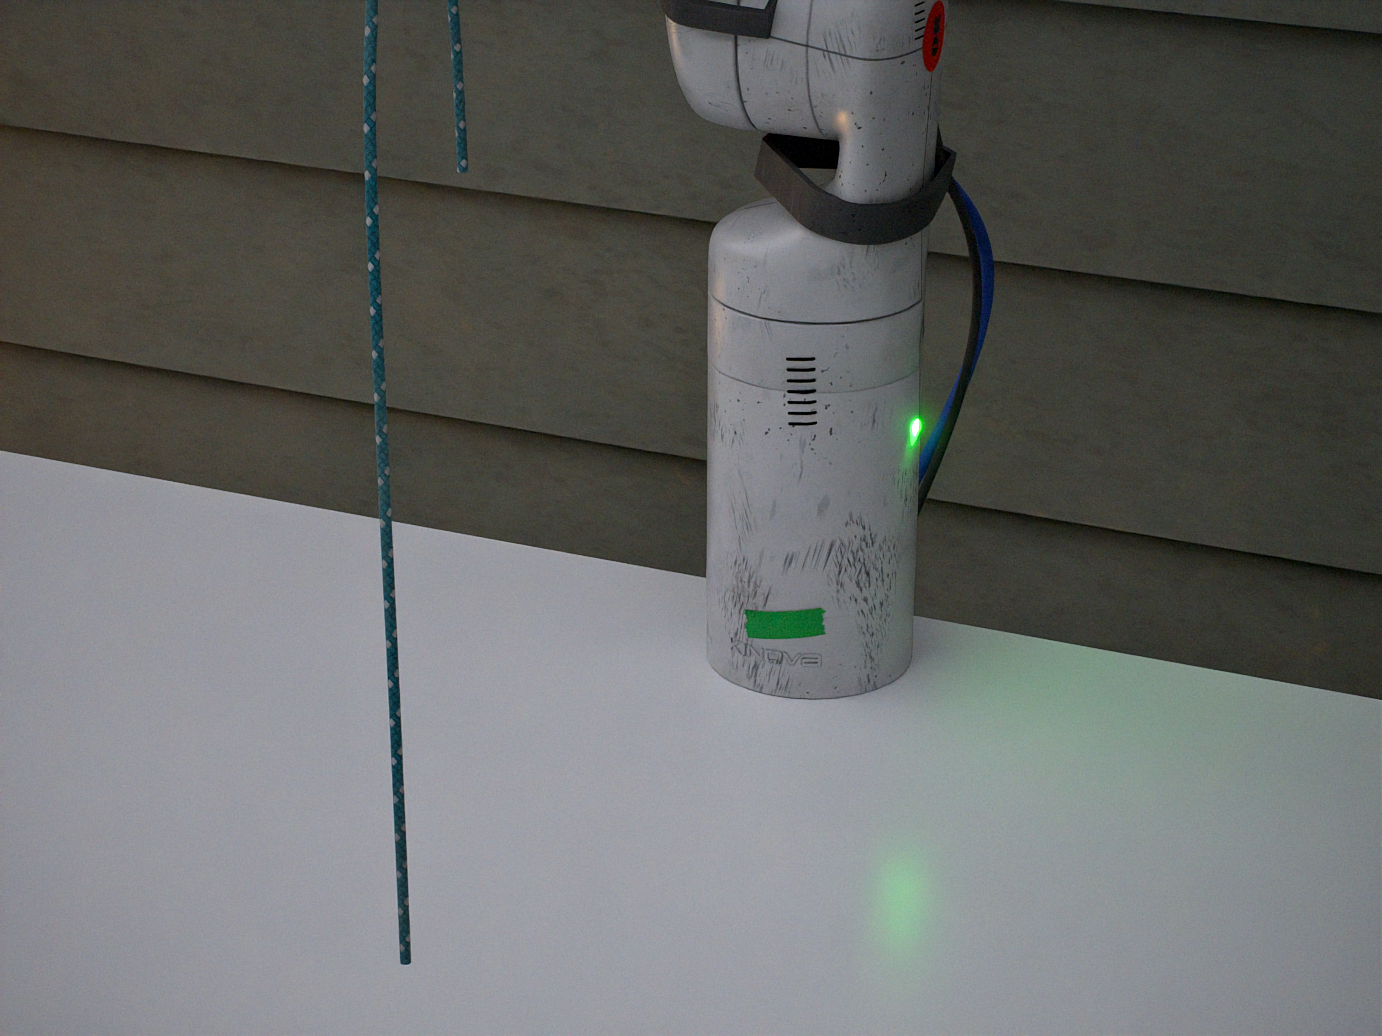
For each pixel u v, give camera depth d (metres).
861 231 1.212
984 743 1.266
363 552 1.446
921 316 1.269
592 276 1.828
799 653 1.295
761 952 1.113
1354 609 1.706
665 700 1.302
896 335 1.252
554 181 1.807
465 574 1.423
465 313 1.872
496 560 1.438
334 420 1.948
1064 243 1.688
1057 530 1.765
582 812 1.210
